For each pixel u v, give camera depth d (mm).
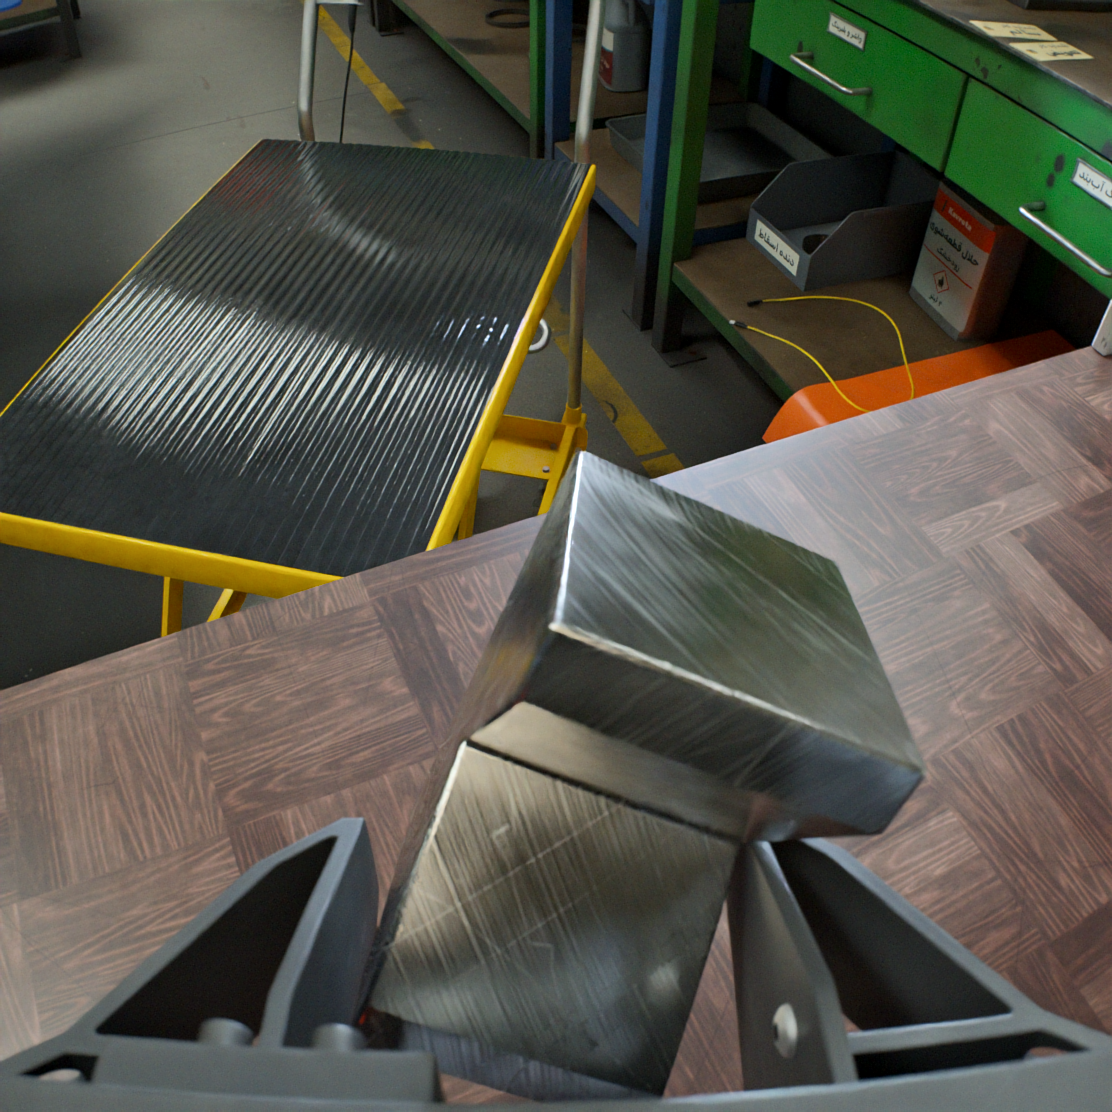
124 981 94
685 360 1917
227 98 2850
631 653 78
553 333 1979
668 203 1700
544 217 1059
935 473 605
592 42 1147
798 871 114
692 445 1758
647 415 1811
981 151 987
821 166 1774
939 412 646
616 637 79
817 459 610
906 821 444
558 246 1020
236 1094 56
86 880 414
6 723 467
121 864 420
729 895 125
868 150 2041
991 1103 51
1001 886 421
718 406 1834
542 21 1969
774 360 1574
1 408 1816
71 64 3173
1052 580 546
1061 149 882
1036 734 476
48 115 2840
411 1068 58
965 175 1023
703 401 1842
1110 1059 53
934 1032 88
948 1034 88
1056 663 506
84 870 417
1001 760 466
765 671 85
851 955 110
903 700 490
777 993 96
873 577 545
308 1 1181
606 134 2147
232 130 2675
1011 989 91
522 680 80
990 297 1571
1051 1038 87
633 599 86
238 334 906
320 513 748
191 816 439
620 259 2179
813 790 82
